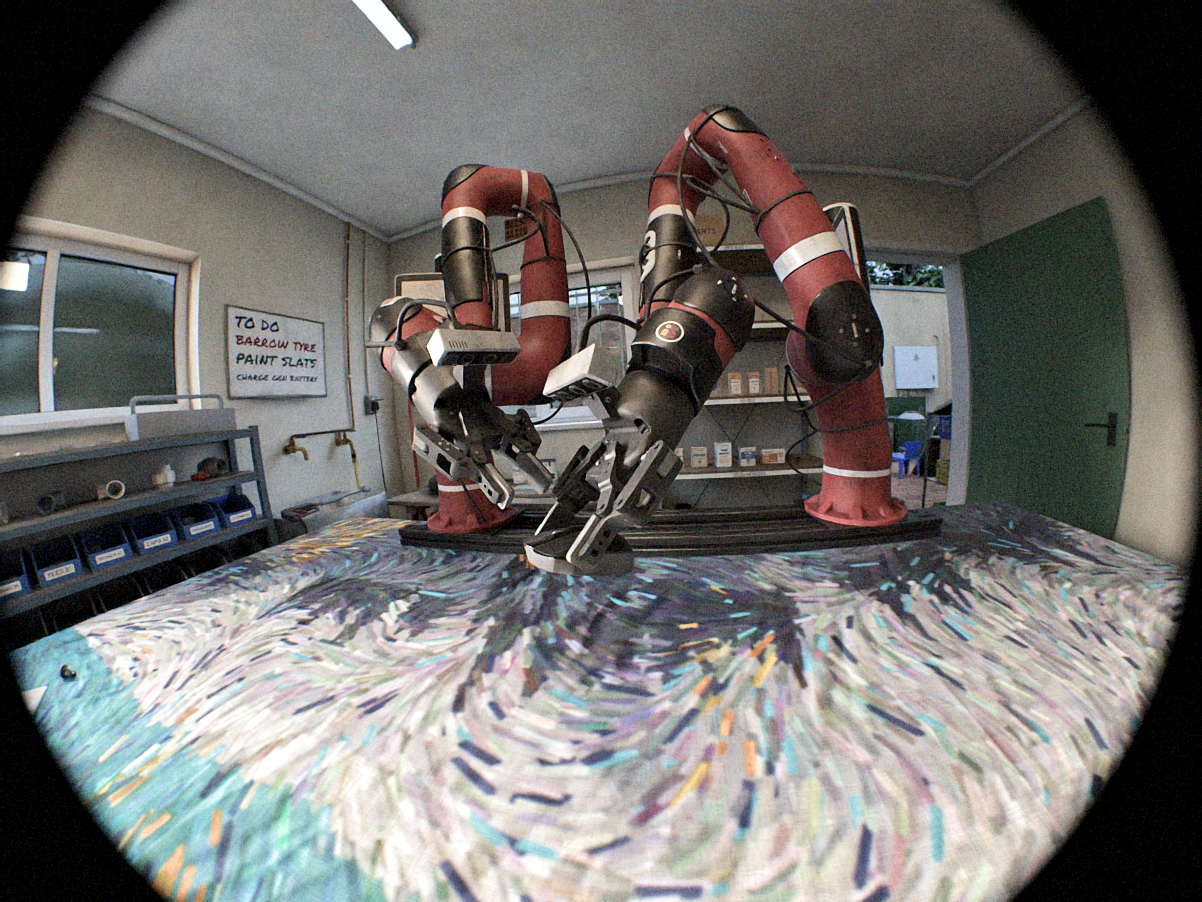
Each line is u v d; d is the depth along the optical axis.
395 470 2.322
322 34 0.610
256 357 1.291
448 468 0.297
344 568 0.602
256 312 1.267
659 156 1.605
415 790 0.190
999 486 1.326
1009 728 0.139
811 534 0.548
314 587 0.515
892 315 5.635
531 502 1.552
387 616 0.442
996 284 1.195
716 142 0.417
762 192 0.397
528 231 0.658
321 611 0.440
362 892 0.107
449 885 0.123
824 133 1.264
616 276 2.022
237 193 1.053
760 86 1.043
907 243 1.482
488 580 0.562
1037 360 1.028
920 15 0.486
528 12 0.729
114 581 0.628
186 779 0.134
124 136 0.481
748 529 0.595
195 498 1.004
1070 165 0.600
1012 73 0.498
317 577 0.555
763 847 0.136
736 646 0.347
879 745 0.182
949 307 1.627
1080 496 0.822
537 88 1.094
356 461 1.819
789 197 0.378
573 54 0.931
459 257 0.526
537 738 0.249
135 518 0.740
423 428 0.290
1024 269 0.996
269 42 0.548
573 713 0.278
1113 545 0.261
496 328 0.532
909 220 1.463
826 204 1.577
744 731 0.234
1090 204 0.539
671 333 0.268
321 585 0.525
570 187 1.842
